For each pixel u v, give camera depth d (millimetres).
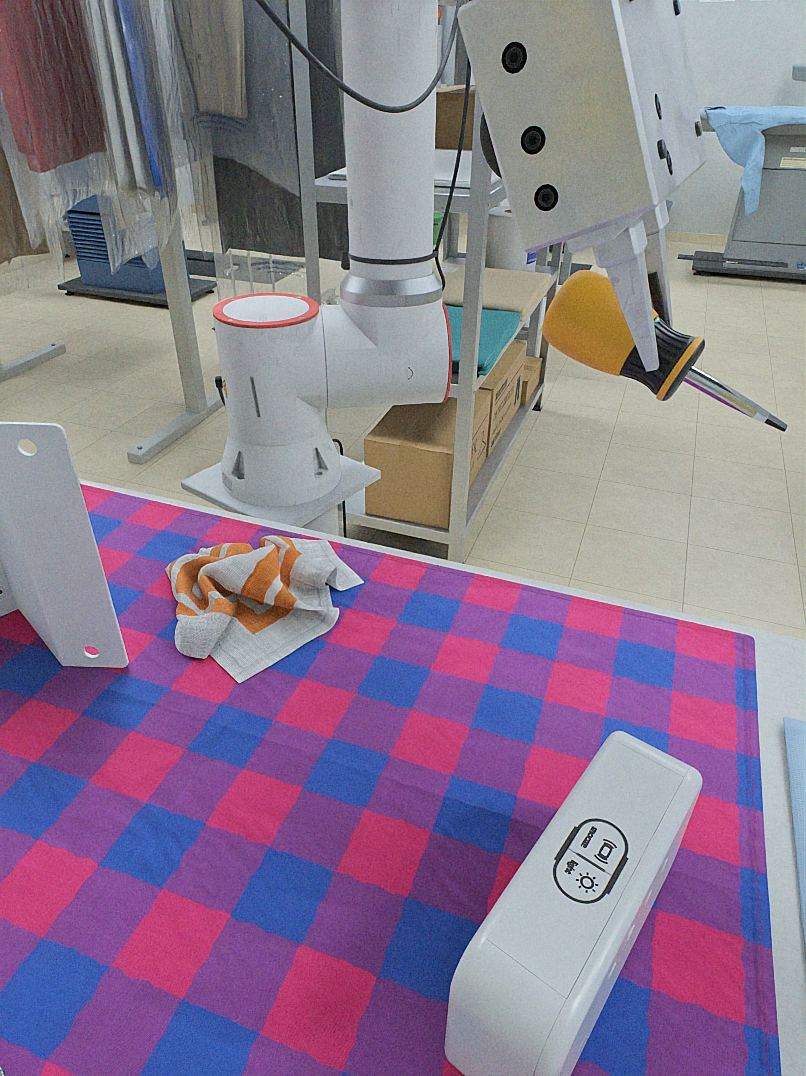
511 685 482
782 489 2469
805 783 416
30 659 499
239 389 805
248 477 852
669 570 2088
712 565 2109
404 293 767
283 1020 318
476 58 237
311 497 871
